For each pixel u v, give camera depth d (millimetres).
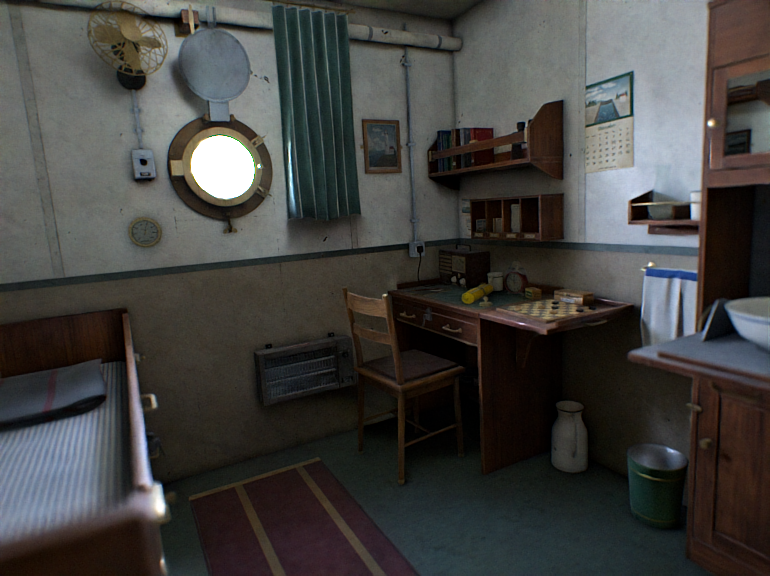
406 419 2452
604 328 2148
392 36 2524
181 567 1752
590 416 2277
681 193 1782
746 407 1427
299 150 2294
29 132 1931
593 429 2272
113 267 2121
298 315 2546
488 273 2599
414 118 2740
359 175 2620
